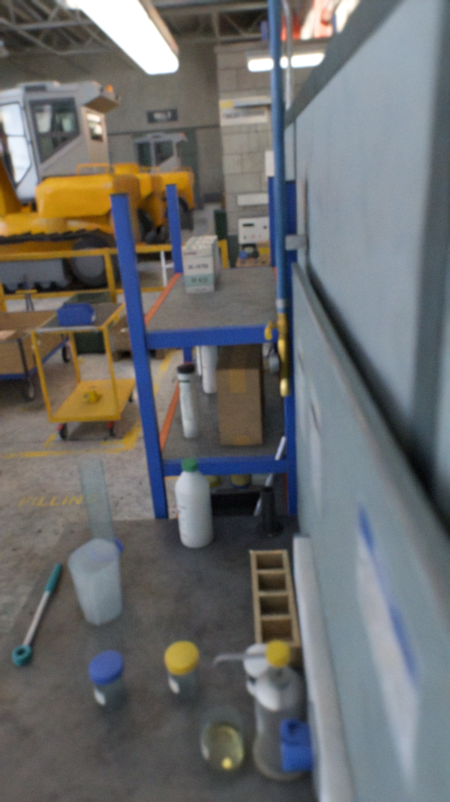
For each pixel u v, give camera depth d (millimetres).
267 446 1689
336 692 825
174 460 1649
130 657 1173
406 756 399
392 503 392
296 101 1455
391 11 499
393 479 399
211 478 2242
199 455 1666
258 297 1797
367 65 606
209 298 1838
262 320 1519
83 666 1161
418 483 461
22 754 997
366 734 577
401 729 410
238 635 1206
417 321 442
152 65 2168
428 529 343
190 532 1475
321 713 794
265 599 1240
